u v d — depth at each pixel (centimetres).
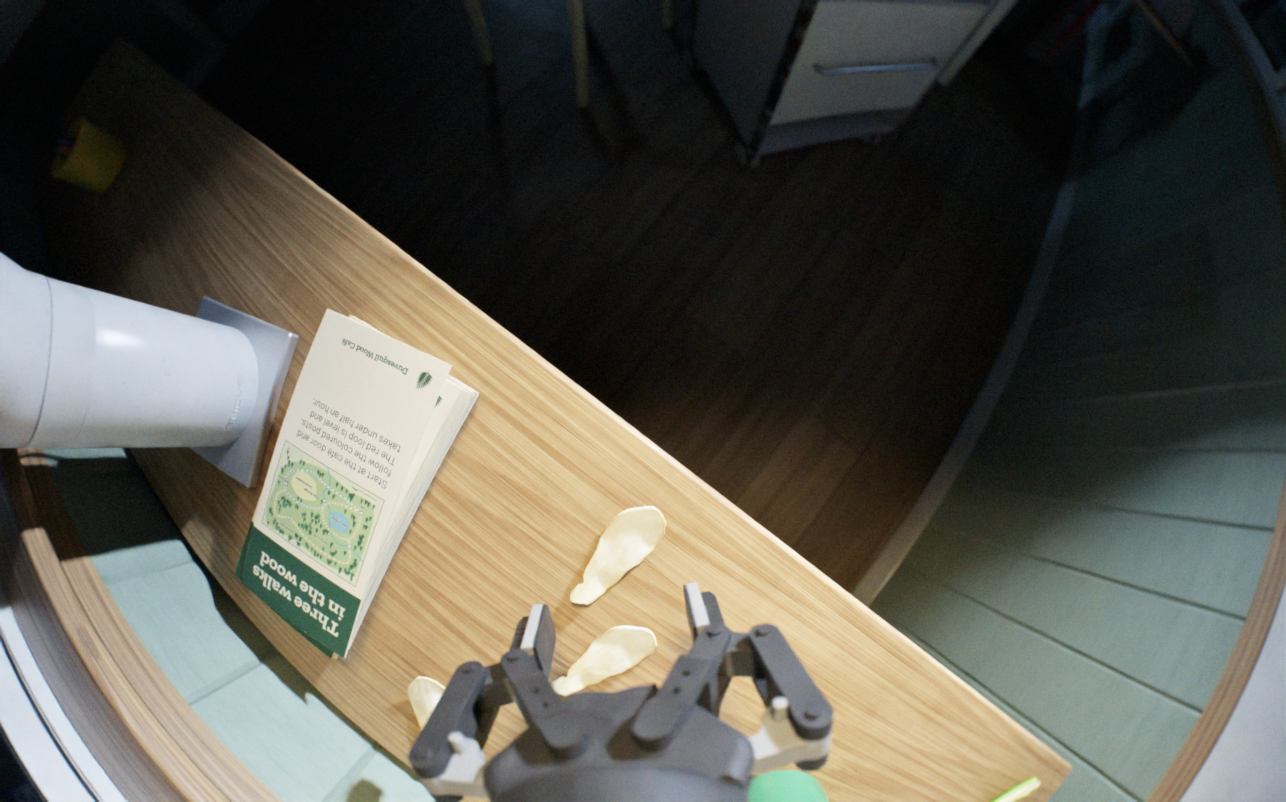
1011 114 105.5
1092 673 33.6
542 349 110.5
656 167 111.0
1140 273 56.4
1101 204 77.6
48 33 42.7
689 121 111.1
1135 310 55.8
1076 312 76.5
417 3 119.1
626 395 108.9
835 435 105.6
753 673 16.6
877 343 105.9
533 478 28.8
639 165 111.2
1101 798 19.7
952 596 71.3
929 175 106.7
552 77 114.0
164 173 32.6
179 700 19.1
